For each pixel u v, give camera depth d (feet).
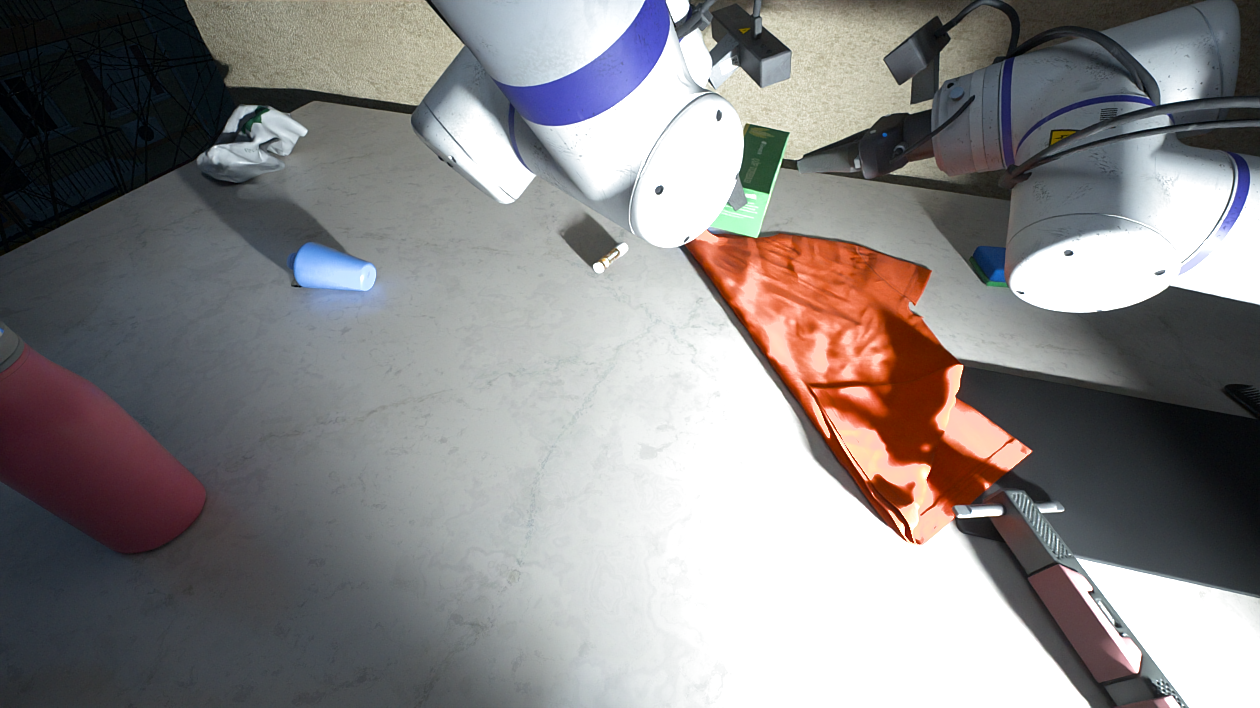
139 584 1.300
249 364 1.849
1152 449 1.773
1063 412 1.875
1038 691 1.236
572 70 0.756
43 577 1.300
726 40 1.599
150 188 2.686
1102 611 1.267
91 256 2.249
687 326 2.127
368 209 2.653
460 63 1.223
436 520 1.464
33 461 1.057
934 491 1.607
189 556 1.356
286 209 2.610
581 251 2.481
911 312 2.263
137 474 1.234
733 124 1.014
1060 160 1.266
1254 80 2.653
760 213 1.968
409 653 1.222
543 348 1.988
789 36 2.976
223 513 1.445
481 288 2.234
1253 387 2.045
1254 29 2.522
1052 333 2.222
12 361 0.995
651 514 1.513
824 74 3.069
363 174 2.921
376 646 1.229
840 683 1.225
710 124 0.961
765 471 1.641
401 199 2.744
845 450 1.661
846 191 3.094
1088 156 1.221
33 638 1.203
